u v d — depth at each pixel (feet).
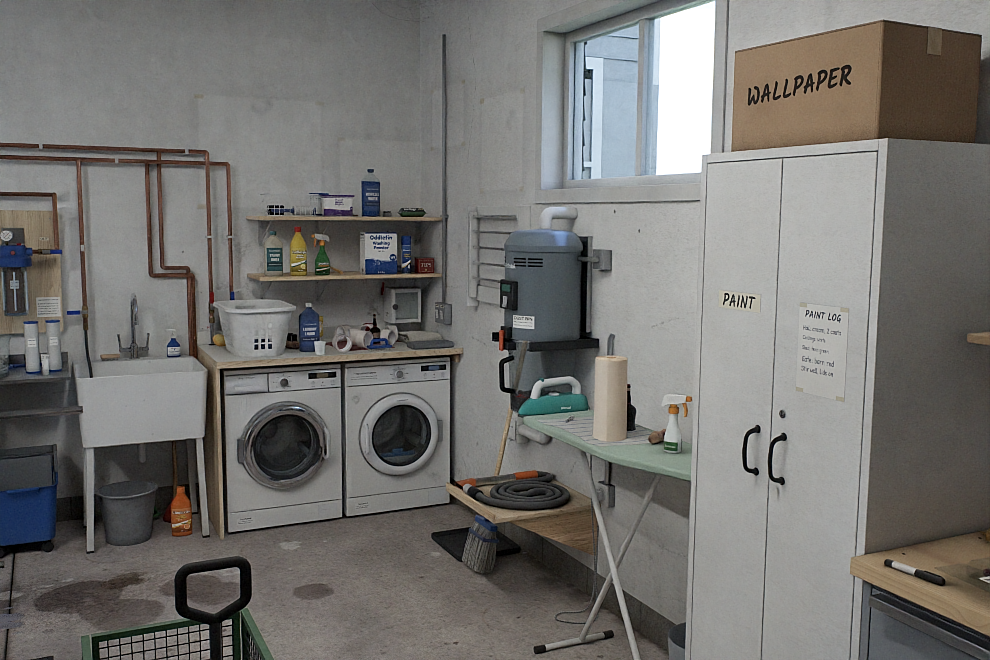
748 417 7.833
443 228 17.293
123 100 16.006
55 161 15.658
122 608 12.761
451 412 17.563
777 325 7.473
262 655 7.960
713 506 8.303
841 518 6.951
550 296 12.331
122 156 16.095
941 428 6.977
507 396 15.370
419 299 18.172
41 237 15.572
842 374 6.876
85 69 15.702
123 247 16.261
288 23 17.054
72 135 15.726
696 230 10.723
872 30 6.703
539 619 12.520
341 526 16.187
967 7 7.486
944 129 7.054
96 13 15.681
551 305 12.347
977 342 6.787
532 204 14.292
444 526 16.230
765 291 7.581
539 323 12.371
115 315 16.325
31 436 15.958
